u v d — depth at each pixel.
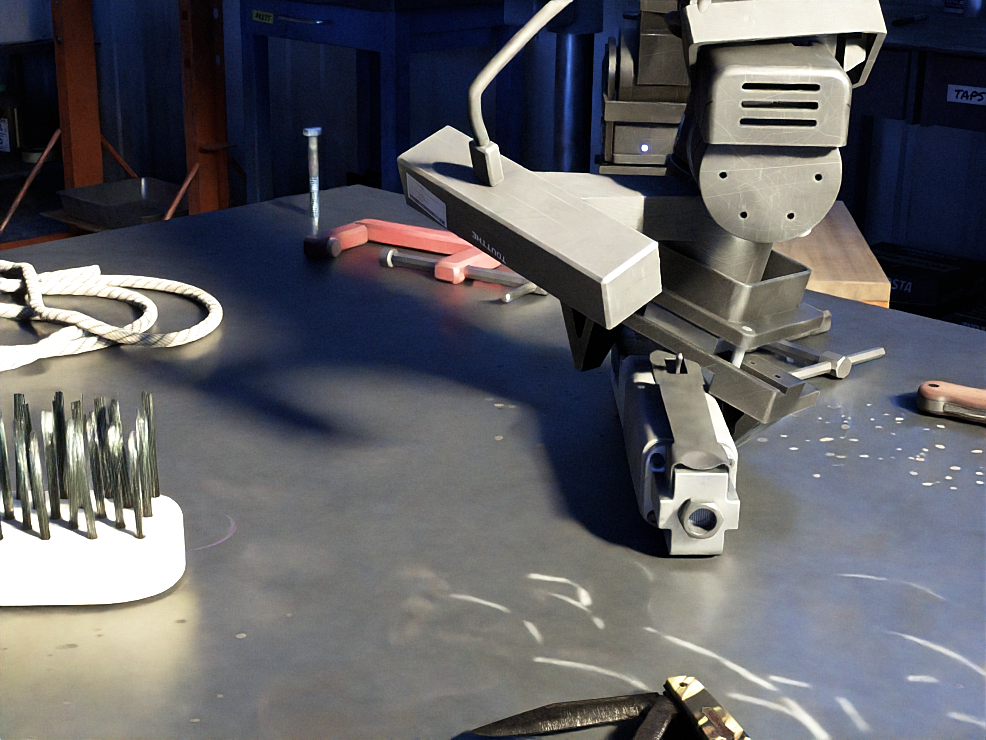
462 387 0.809
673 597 0.584
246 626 0.558
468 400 0.790
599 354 0.766
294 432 0.744
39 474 0.558
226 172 4.098
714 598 0.584
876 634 0.558
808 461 0.716
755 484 0.690
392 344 0.878
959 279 2.823
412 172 0.629
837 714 0.505
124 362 0.841
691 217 0.670
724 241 0.679
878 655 0.543
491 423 0.759
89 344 0.854
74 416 0.582
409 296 0.972
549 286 0.594
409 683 0.521
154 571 0.573
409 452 0.721
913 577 0.602
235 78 4.565
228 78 4.604
